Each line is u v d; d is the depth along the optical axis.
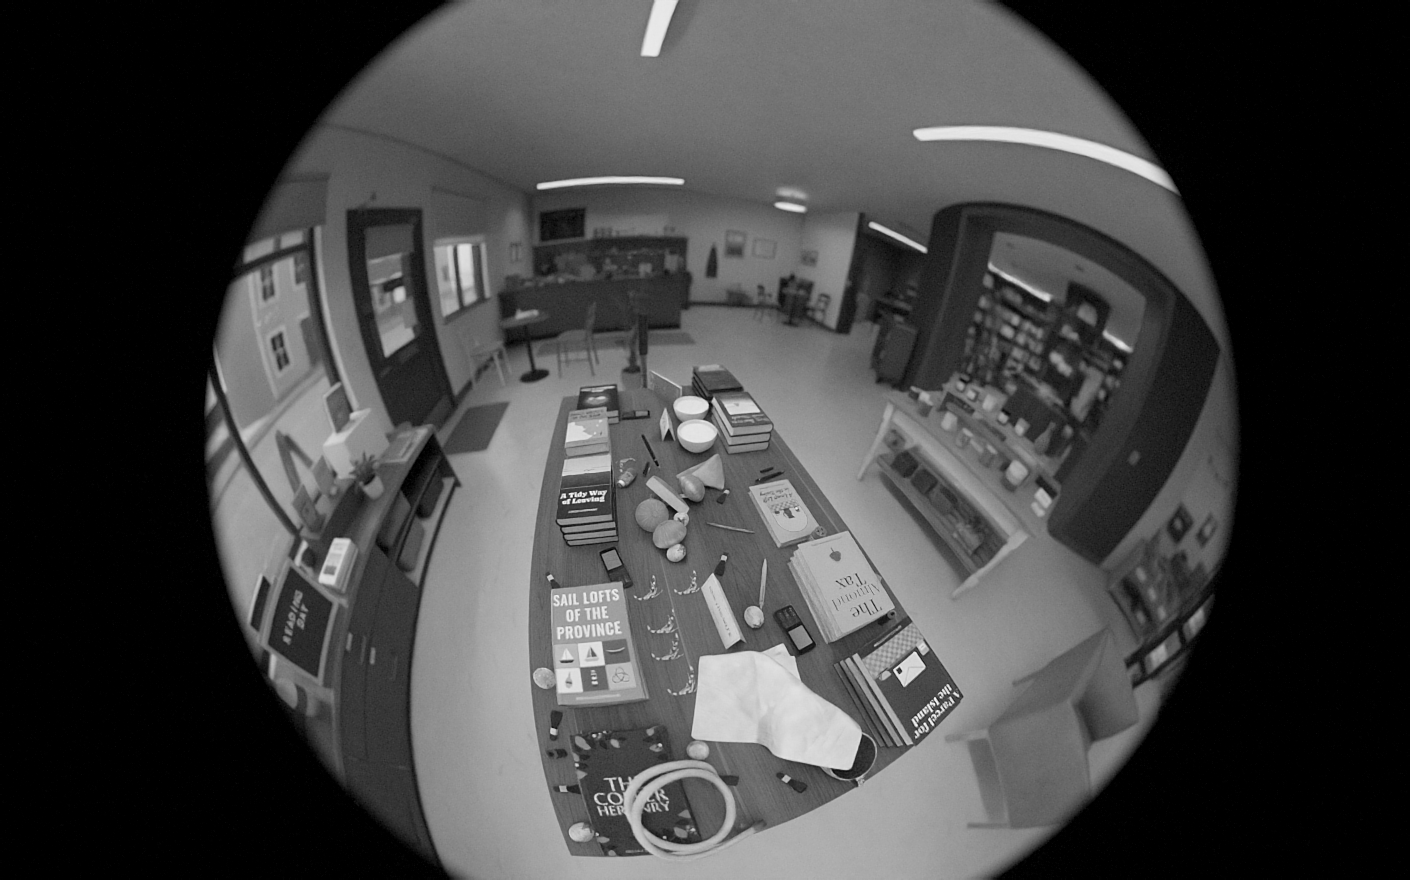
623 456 0.977
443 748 0.336
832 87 0.868
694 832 0.152
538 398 2.650
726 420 1.049
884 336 4.109
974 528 1.351
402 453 1.005
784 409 2.910
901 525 1.779
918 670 0.363
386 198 0.631
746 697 0.412
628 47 0.536
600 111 1.307
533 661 0.413
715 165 3.124
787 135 1.830
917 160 1.509
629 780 0.221
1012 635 0.972
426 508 1.179
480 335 2.941
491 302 3.170
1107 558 1.057
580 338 2.873
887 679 0.360
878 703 0.342
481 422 2.216
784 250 6.516
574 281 3.793
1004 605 1.166
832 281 5.739
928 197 2.308
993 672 0.822
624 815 0.162
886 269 7.584
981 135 0.635
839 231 5.092
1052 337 2.527
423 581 0.958
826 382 3.627
